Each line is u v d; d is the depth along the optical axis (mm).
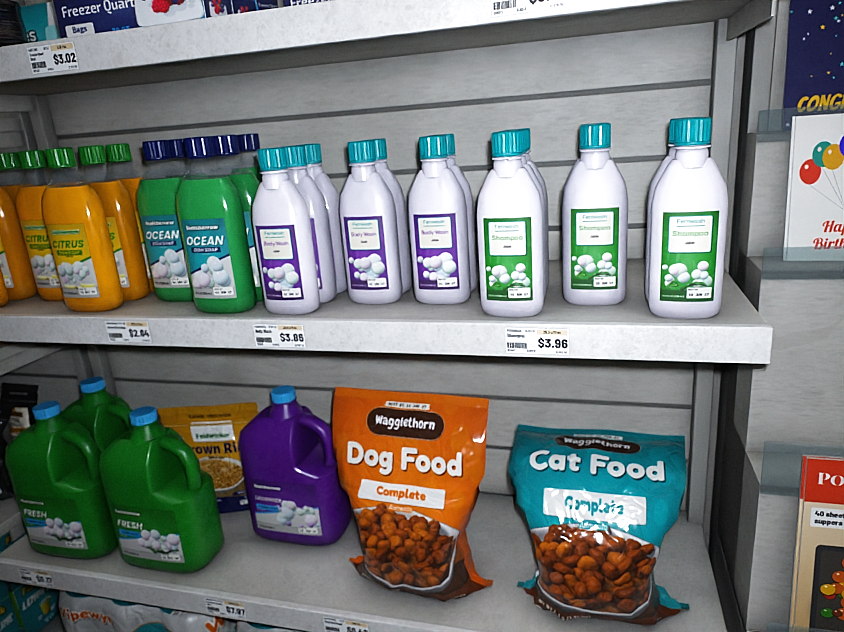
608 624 853
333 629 911
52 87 1035
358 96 1008
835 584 744
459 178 805
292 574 998
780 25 808
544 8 591
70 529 1049
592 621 861
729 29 808
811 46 796
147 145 859
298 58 897
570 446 887
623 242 724
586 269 736
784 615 810
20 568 1066
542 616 876
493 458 1143
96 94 1136
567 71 914
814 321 771
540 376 1069
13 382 1418
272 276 796
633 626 847
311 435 1065
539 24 744
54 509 1043
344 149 1041
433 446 878
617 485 820
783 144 795
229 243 805
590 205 713
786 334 784
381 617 891
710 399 979
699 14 764
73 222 856
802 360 788
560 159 954
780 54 817
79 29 767
